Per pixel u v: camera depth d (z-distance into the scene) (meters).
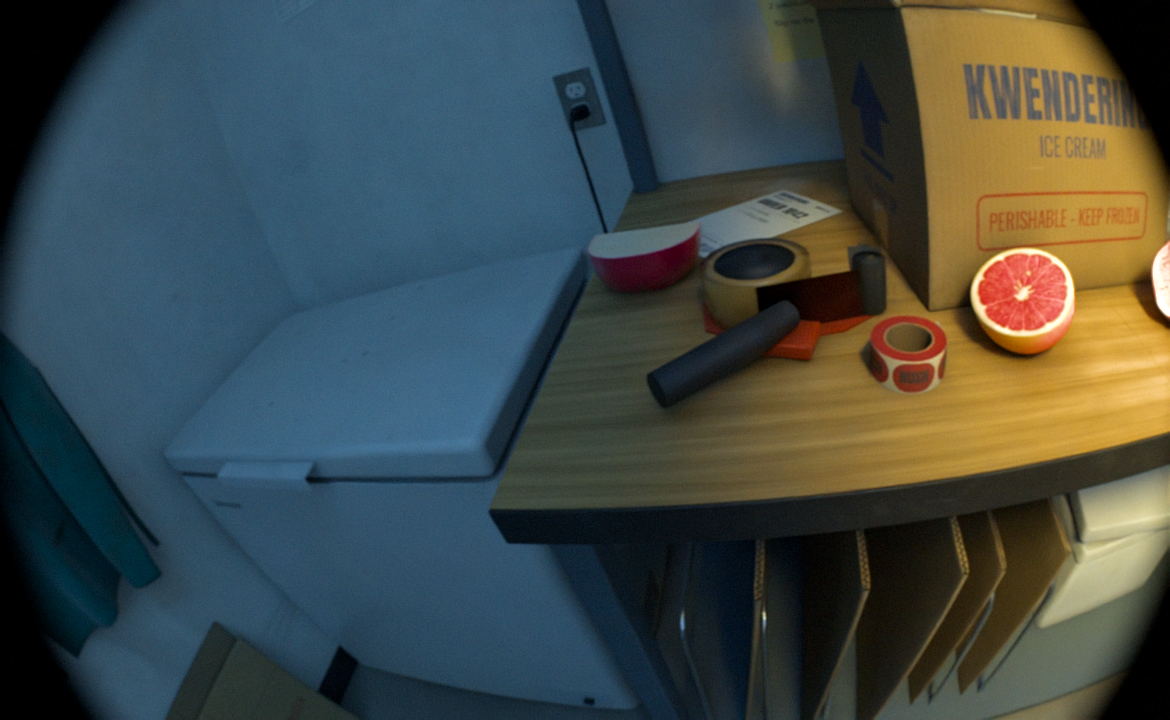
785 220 0.689
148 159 0.844
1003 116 0.324
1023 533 0.594
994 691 0.681
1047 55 0.273
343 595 0.981
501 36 0.857
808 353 0.437
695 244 0.591
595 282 0.684
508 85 0.916
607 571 0.497
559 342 0.860
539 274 0.933
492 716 1.141
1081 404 0.297
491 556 0.738
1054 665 0.646
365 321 1.013
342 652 1.296
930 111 0.341
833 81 0.573
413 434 0.645
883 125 0.442
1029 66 0.287
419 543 0.763
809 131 0.858
